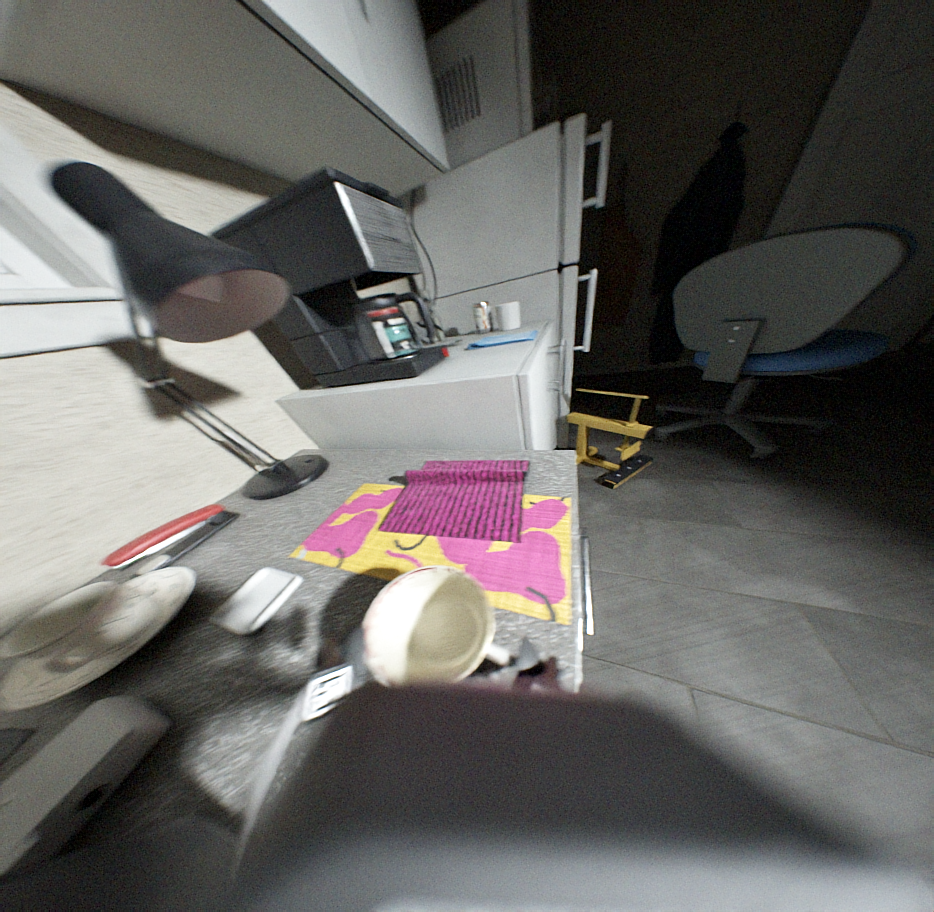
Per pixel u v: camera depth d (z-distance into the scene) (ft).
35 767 0.566
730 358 3.196
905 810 1.393
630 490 3.800
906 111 3.826
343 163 1.932
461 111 2.320
